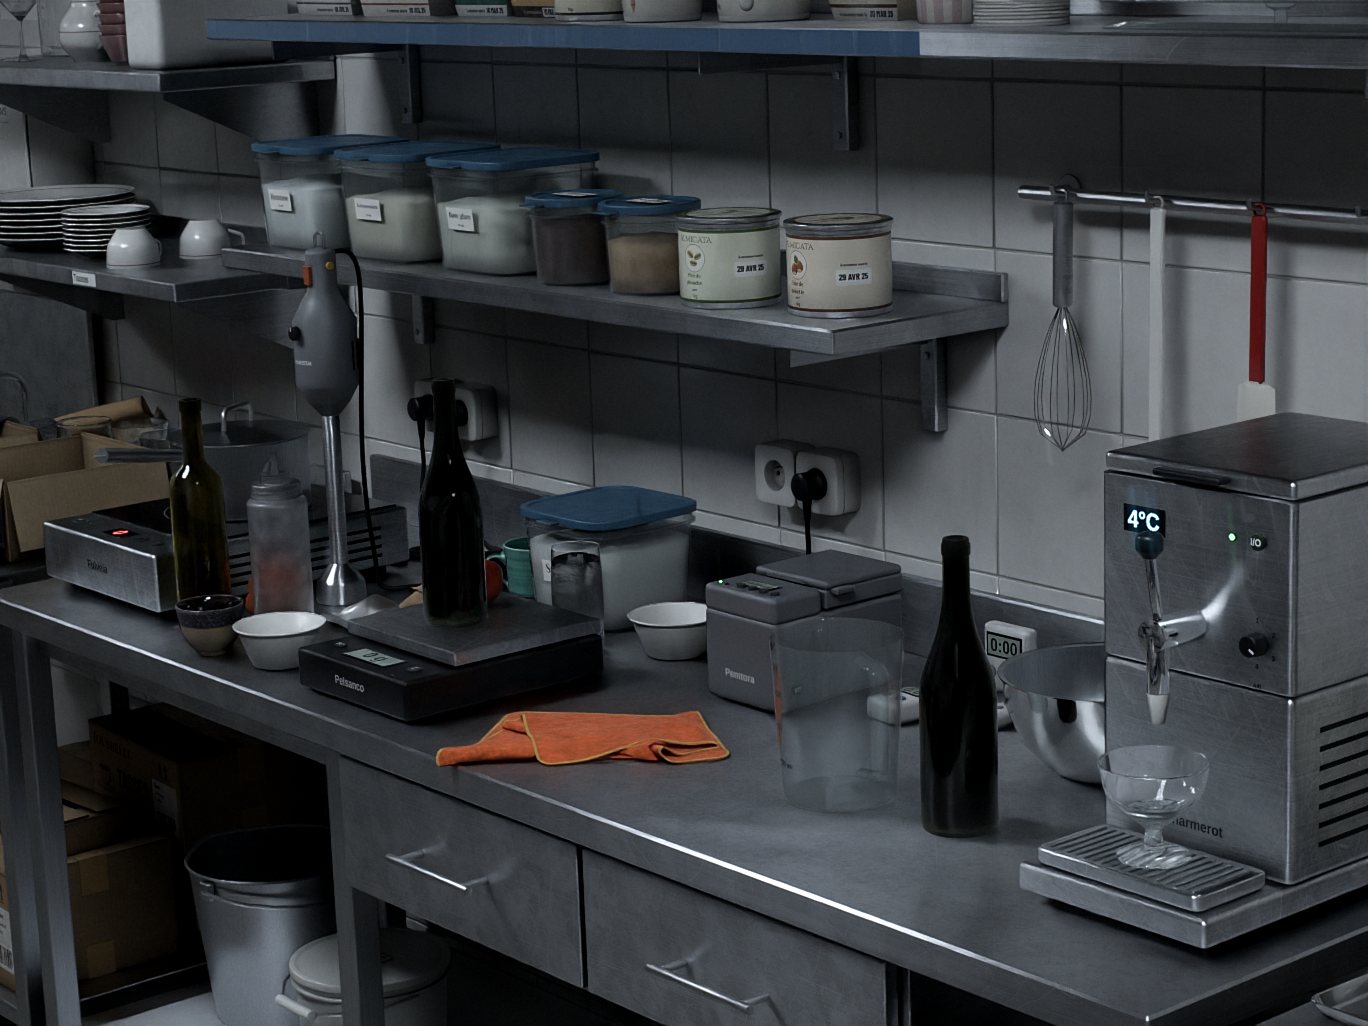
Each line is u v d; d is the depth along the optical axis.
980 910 2.632
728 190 3.714
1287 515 2.478
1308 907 2.569
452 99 4.170
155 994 4.437
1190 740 2.611
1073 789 2.977
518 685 3.394
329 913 4.112
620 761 3.132
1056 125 3.243
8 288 5.420
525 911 3.093
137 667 3.700
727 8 3.329
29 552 4.240
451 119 4.180
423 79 4.220
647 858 2.885
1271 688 2.525
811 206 3.593
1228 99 3.043
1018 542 3.402
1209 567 2.558
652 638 3.532
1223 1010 2.433
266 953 4.093
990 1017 2.726
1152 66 3.118
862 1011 2.671
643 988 2.943
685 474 3.884
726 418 3.795
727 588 3.312
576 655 3.446
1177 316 3.149
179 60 4.272
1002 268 3.348
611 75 3.867
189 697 3.707
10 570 4.174
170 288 4.276
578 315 3.532
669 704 3.349
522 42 3.529
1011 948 2.534
